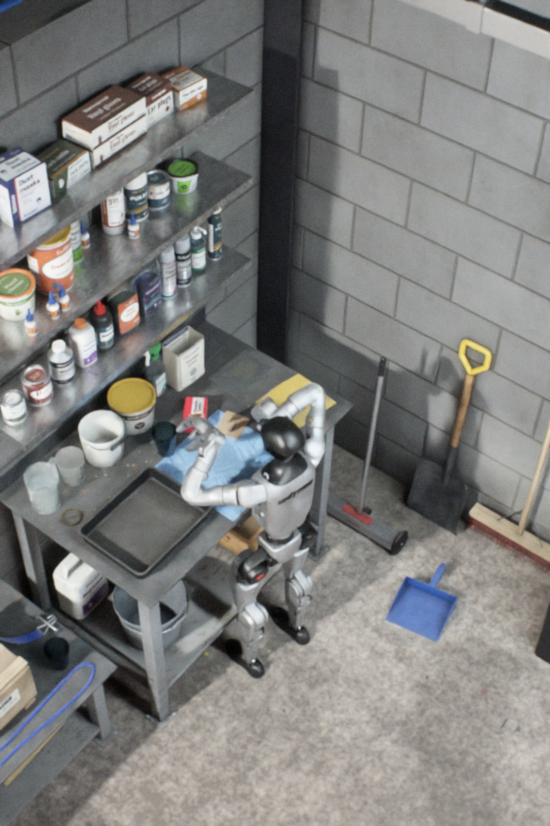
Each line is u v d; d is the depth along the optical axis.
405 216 4.246
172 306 3.993
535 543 4.761
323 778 4.248
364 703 4.467
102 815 4.116
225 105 3.593
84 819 4.102
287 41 3.928
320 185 4.426
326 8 3.890
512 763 4.303
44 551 4.429
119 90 3.406
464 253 4.171
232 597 4.521
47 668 3.964
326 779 4.245
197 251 4.041
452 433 4.721
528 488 4.700
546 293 4.038
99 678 3.946
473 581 4.867
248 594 4.169
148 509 3.941
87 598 4.369
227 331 4.809
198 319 4.523
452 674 4.563
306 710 4.440
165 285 3.971
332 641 4.653
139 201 3.663
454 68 3.713
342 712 4.438
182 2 3.535
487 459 4.755
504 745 4.354
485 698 4.492
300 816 4.142
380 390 4.468
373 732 4.383
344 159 4.267
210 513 3.942
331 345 4.955
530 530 4.846
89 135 3.270
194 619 4.448
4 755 3.733
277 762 4.287
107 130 3.311
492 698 4.492
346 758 4.306
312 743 4.345
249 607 4.270
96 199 3.267
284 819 4.132
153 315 3.960
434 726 4.405
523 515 4.695
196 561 3.807
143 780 4.218
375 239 4.414
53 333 3.402
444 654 4.624
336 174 4.338
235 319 4.816
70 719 4.246
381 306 4.615
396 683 4.530
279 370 4.405
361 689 4.508
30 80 3.159
